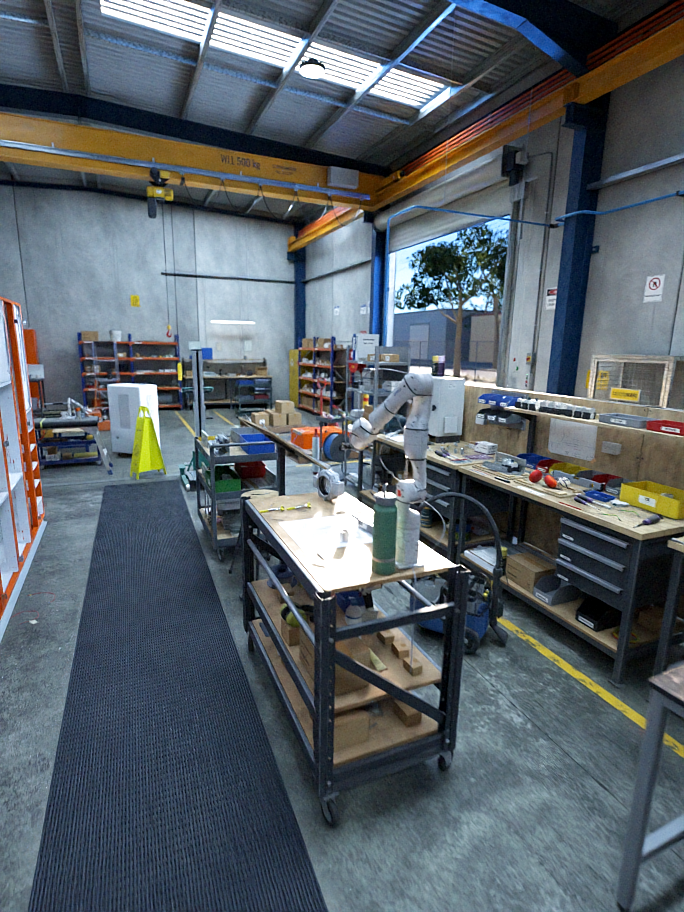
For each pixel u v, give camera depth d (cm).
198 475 467.5
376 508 185.5
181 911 160.3
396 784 209.3
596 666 289.4
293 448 296.7
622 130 540.1
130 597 356.4
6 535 365.3
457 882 171.4
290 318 1486.3
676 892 169.4
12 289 1203.0
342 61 660.7
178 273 1331.3
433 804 200.4
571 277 591.7
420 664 210.1
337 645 201.9
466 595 195.8
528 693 265.8
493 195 718.1
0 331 375.6
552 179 629.2
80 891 165.7
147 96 785.3
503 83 674.5
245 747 227.1
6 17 585.1
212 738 230.6
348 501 277.6
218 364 1431.0
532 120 594.8
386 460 634.6
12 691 260.7
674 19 454.9
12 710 247.4
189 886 167.8
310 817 194.0
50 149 735.1
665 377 466.5
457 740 233.3
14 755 220.6
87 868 172.9
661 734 148.3
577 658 296.6
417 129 846.7
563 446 376.9
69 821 189.7
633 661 294.7
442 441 475.8
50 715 244.5
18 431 408.6
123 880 169.3
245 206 1363.6
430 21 555.6
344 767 193.2
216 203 1342.0
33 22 595.6
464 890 168.9
